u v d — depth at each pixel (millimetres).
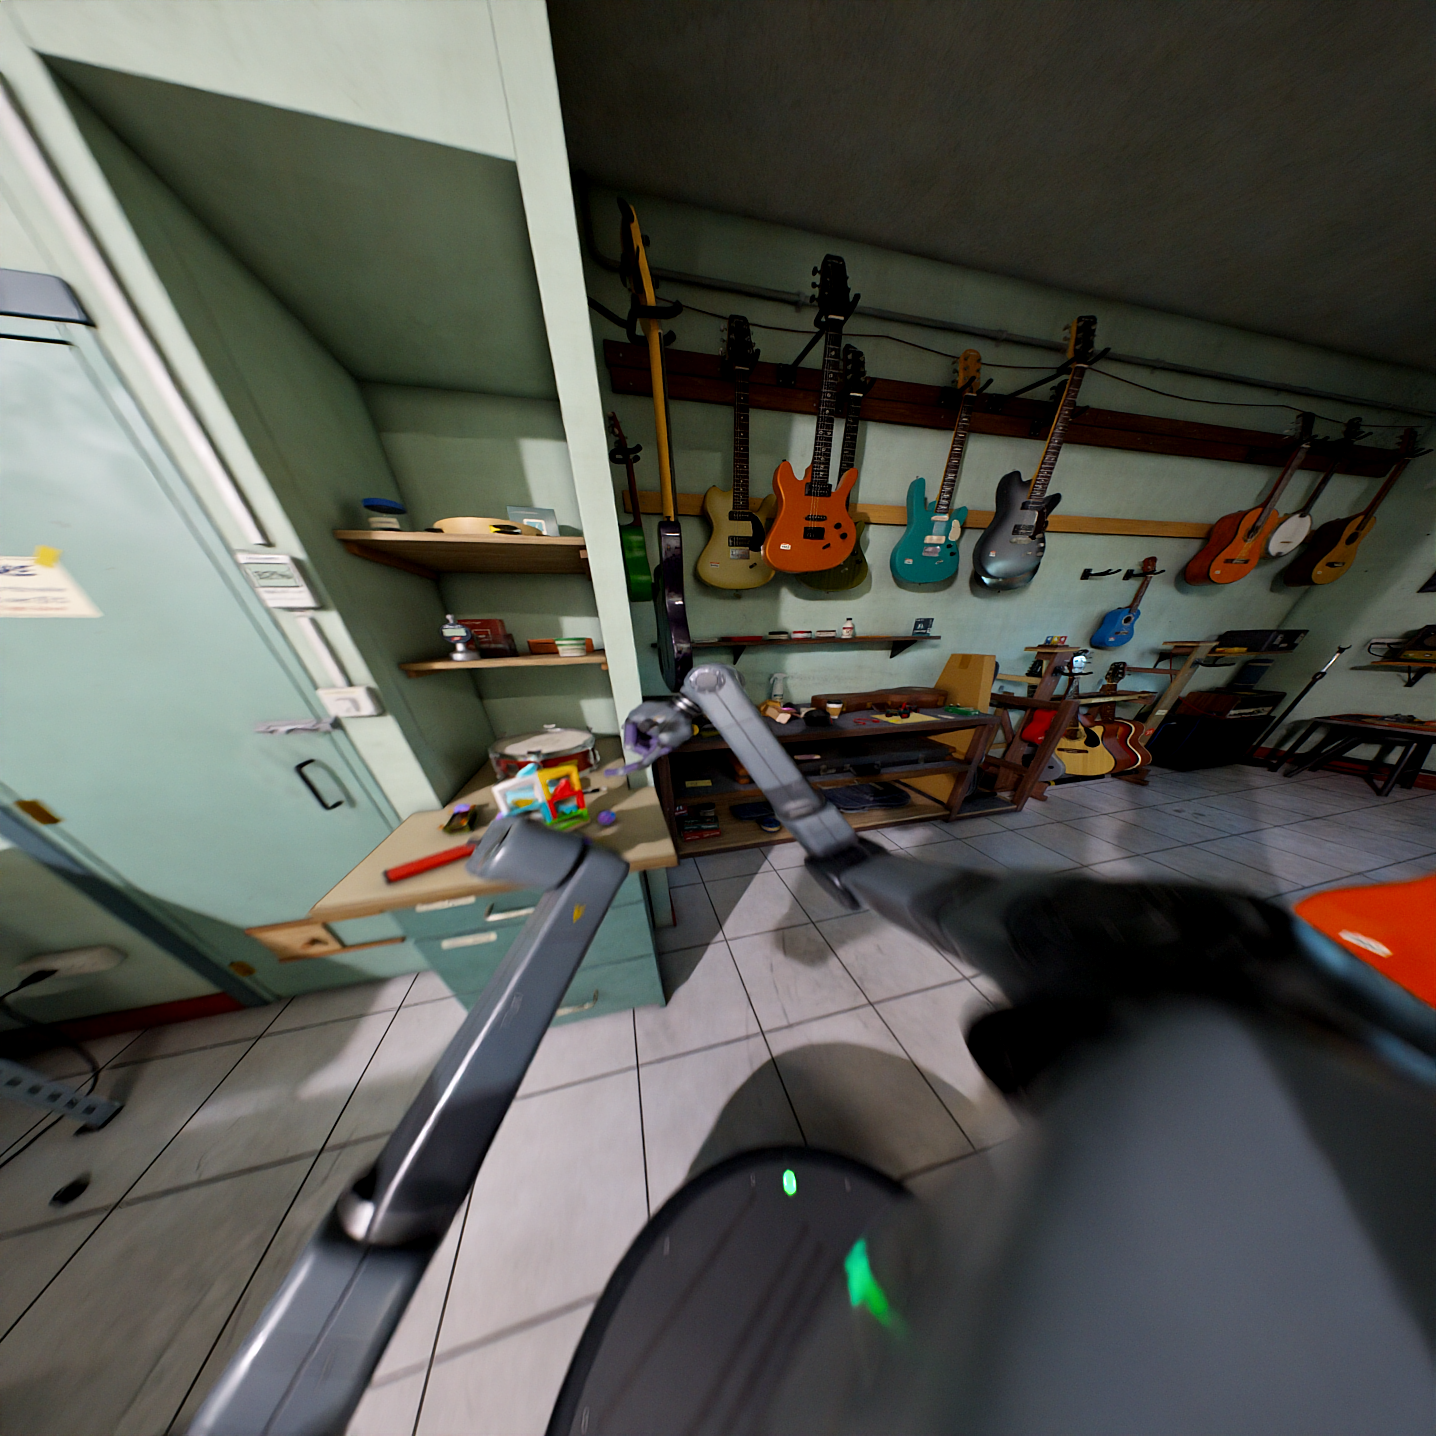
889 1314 78
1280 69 781
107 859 723
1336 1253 55
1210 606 2224
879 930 1203
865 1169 539
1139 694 2113
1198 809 1926
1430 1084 97
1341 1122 70
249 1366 175
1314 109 844
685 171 932
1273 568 2183
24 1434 463
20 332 414
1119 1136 70
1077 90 805
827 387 1031
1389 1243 56
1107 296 1317
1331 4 700
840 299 958
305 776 693
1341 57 766
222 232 502
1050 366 1394
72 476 475
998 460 1523
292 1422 169
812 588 1495
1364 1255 55
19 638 539
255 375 531
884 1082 802
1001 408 1407
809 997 990
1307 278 1264
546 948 316
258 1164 698
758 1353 403
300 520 567
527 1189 659
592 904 351
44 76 352
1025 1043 143
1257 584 2220
